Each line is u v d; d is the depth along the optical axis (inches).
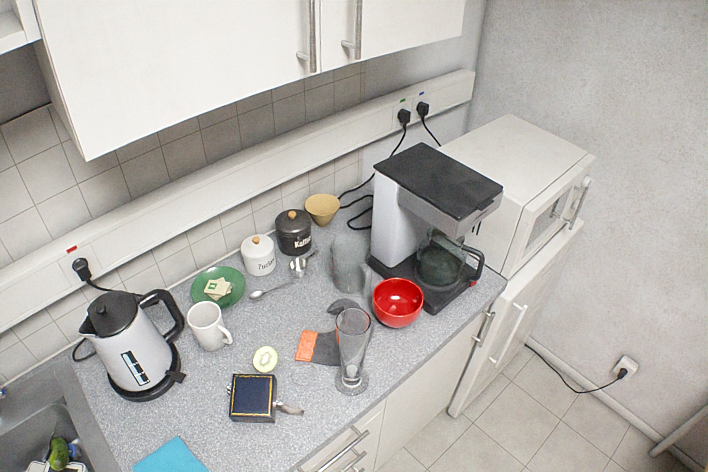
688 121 41.88
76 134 18.59
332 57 27.34
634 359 62.95
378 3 27.18
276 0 22.16
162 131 34.40
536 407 71.90
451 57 56.77
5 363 33.19
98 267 34.30
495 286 45.29
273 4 22.19
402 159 39.40
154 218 36.15
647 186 50.03
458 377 60.16
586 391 70.99
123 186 34.43
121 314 30.71
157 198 35.87
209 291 42.90
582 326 69.22
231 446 32.31
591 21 45.40
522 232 43.70
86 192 32.13
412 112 53.58
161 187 37.05
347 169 54.34
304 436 33.27
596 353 69.08
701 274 48.33
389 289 42.56
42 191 29.17
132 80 19.22
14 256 29.75
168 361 35.64
